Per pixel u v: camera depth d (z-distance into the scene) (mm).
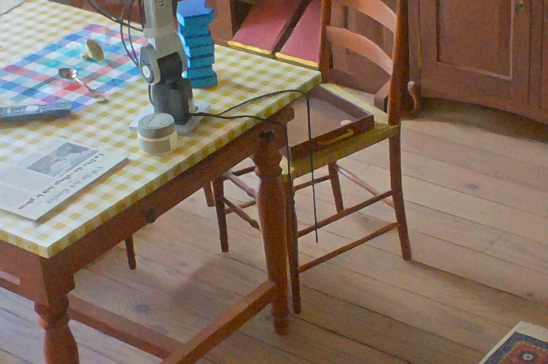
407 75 4657
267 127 3052
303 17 4973
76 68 3307
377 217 4054
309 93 3787
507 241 3889
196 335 3298
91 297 3786
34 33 3522
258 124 3055
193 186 3093
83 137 2984
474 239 3911
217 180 3811
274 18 5029
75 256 2832
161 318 3674
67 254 2768
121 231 2737
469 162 4308
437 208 4075
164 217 4140
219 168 3155
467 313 3596
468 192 4144
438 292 3690
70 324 3678
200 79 3154
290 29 5186
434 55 4427
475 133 4475
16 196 2760
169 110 2981
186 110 2978
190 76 3147
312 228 3560
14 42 3479
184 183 2862
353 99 3749
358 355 3470
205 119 3019
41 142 2977
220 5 5063
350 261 3855
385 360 3444
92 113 3086
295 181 4279
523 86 4259
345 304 3671
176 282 3823
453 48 4367
